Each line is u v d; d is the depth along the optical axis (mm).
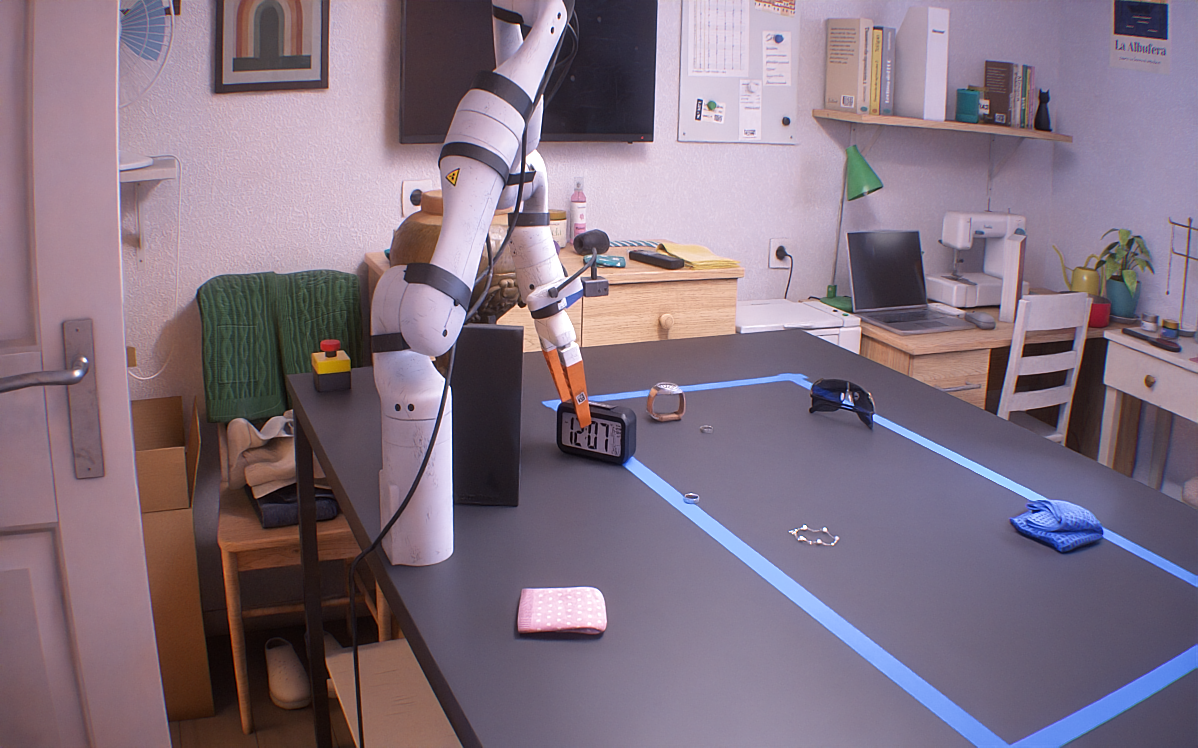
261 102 2503
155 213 2454
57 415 1182
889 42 2973
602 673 1105
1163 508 1546
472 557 1359
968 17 3326
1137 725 978
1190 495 2718
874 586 1306
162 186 2446
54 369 1169
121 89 2345
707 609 1246
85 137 1125
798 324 2811
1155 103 3124
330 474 1658
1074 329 3063
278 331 2537
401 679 2180
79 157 1127
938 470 1704
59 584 1235
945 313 3141
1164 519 1503
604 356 2313
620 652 1148
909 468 1710
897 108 3136
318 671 2235
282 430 2354
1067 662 1113
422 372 1318
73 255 1150
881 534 1458
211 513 2685
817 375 2227
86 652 1259
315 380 2026
